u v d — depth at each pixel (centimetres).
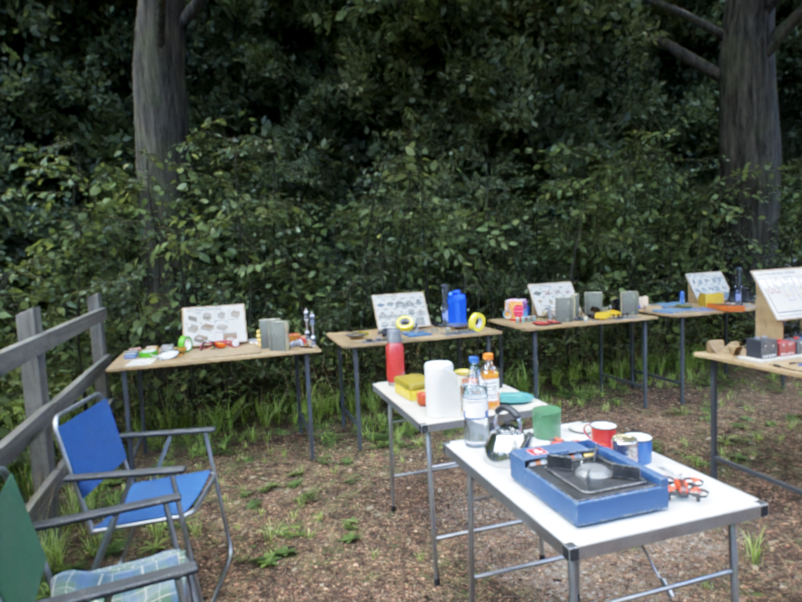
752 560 248.0
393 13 803.8
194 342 414.5
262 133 775.9
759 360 287.4
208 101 835.9
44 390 285.9
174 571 145.2
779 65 954.1
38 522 176.3
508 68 706.7
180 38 539.5
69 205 786.7
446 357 556.4
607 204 603.6
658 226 641.7
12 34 728.5
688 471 173.4
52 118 731.0
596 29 728.9
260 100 842.6
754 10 636.4
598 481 151.2
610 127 798.3
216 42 797.2
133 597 162.0
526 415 245.0
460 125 769.3
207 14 847.6
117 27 726.2
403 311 465.9
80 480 212.0
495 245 569.8
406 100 803.3
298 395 450.2
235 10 776.6
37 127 699.1
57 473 284.8
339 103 821.4
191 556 219.0
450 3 718.8
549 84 778.0
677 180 606.1
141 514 229.3
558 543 137.1
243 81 825.4
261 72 780.9
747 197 637.7
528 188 952.2
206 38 791.4
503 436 183.9
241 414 481.0
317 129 866.6
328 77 812.6
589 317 478.2
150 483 260.1
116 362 370.7
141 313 470.2
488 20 739.1
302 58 870.1
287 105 801.5
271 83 827.0
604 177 766.1
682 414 453.8
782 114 1025.9
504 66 703.7
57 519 177.7
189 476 261.7
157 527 289.8
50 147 498.1
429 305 558.6
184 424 446.4
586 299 497.6
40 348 272.0
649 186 654.1
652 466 178.4
